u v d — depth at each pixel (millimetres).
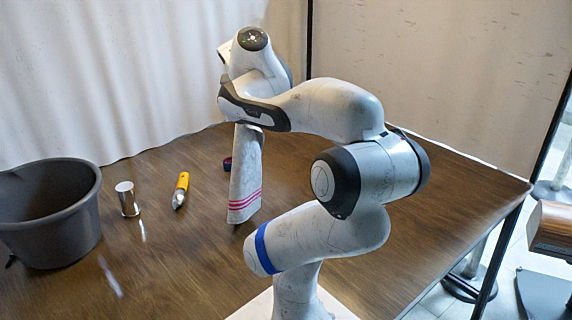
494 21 1620
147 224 1522
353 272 1336
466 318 2238
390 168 669
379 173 658
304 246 835
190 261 1374
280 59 987
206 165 1840
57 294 1267
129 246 1431
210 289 1280
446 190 1696
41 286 1292
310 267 993
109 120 1779
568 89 1494
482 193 1681
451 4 1712
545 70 1552
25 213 1431
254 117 873
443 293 2370
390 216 1561
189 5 1810
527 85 1614
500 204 1625
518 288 2351
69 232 1275
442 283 2411
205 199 1641
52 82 1567
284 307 1037
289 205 1611
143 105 1846
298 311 1036
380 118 713
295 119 799
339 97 713
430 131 2005
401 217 1557
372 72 2137
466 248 1429
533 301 2275
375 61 2099
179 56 1870
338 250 760
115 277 1320
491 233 2776
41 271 1341
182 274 1329
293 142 2008
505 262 2567
